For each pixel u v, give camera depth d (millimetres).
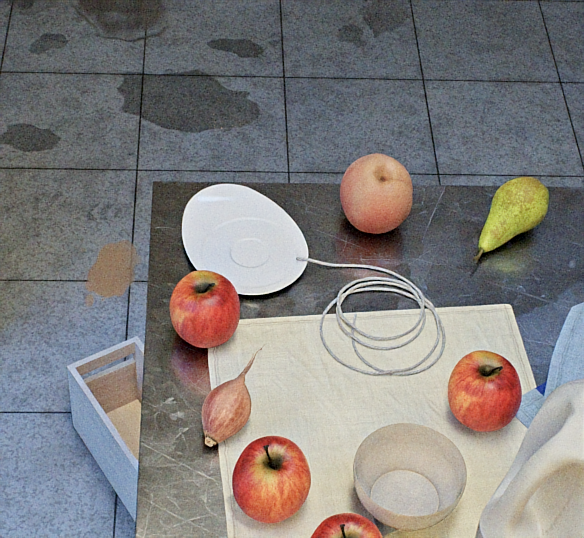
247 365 1273
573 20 3122
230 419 1242
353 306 1392
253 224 1456
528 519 1082
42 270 2500
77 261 2519
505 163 2769
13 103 2819
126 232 2578
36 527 2124
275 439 1190
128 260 2526
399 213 1426
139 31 3009
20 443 2232
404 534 1206
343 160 2750
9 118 2786
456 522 1218
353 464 1197
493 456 1270
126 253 2539
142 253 2542
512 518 1060
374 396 1312
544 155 2793
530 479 1032
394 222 1432
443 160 2766
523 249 1461
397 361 1344
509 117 2871
